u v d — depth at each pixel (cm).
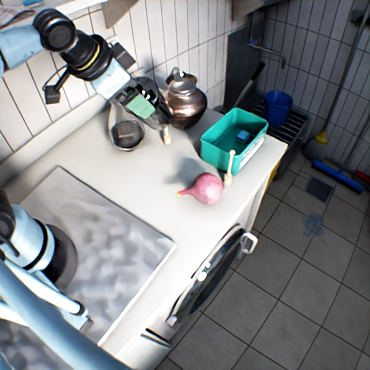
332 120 165.3
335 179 175.7
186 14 91.9
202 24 103.2
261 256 144.4
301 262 140.3
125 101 37.0
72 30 24.7
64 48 25.9
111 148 73.1
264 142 72.6
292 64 157.7
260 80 184.7
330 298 125.3
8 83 53.7
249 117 70.3
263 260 142.8
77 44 26.8
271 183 176.7
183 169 67.1
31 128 66.8
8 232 33.7
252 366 107.5
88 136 77.1
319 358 105.8
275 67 168.3
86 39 27.8
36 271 40.0
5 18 31.4
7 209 32.6
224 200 60.7
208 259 76.2
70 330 11.0
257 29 144.2
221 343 116.0
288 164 187.3
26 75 56.8
